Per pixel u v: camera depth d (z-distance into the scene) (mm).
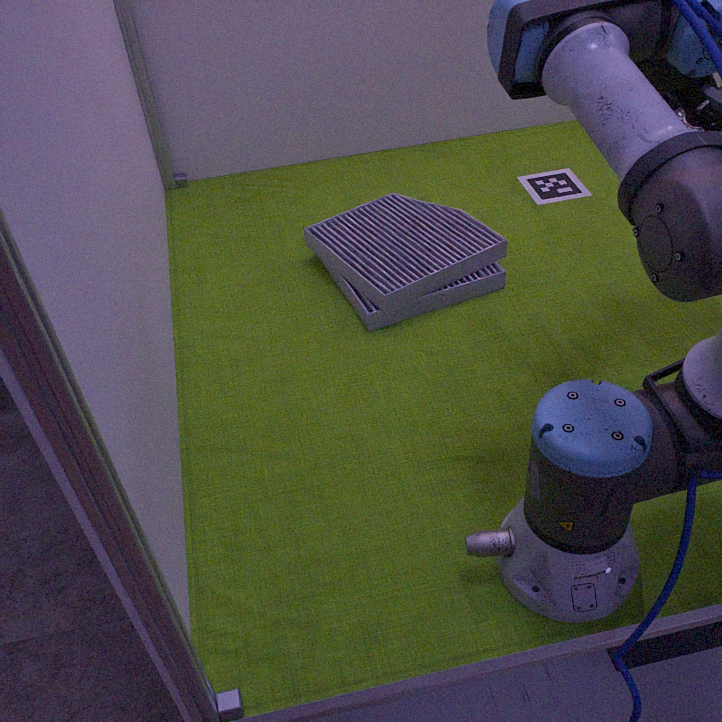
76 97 674
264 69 1230
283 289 1091
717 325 982
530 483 654
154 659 565
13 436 2106
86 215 616
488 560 754
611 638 707
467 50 1280
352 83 1276
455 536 776
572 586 676
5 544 1848
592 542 648
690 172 442
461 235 1064
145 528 605
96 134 739
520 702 1276
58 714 1542
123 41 1132
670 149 454
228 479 847
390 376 950
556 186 1246
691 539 758
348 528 791
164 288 1037
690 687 1278
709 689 1273
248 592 744
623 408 611
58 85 608
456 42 1267
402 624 711
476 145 1361
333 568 758
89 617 1694
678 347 957
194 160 1306
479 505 802
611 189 1230
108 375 581
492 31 577
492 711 1268
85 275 570
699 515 777
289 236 1187
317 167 1338
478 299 1048
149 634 542
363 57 1251
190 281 1118
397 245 1061
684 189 428
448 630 704
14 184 434
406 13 1219
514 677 1307
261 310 1059
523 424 880
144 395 719
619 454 579
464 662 681
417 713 1273
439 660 684
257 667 689
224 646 705
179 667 589
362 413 907
